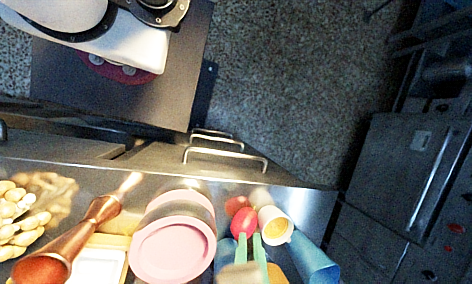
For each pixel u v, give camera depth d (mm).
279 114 1264
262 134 1267
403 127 1084
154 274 231
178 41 389
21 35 825
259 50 1123
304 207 361
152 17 214
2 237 184
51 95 354
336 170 1531
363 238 1233
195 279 332
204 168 350
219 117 1157
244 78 1140
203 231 231
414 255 962
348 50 1288
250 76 1147
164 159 353
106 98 379
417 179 977
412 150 1021
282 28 1128
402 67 1454
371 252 1168
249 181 317
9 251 200
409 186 1007
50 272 170
